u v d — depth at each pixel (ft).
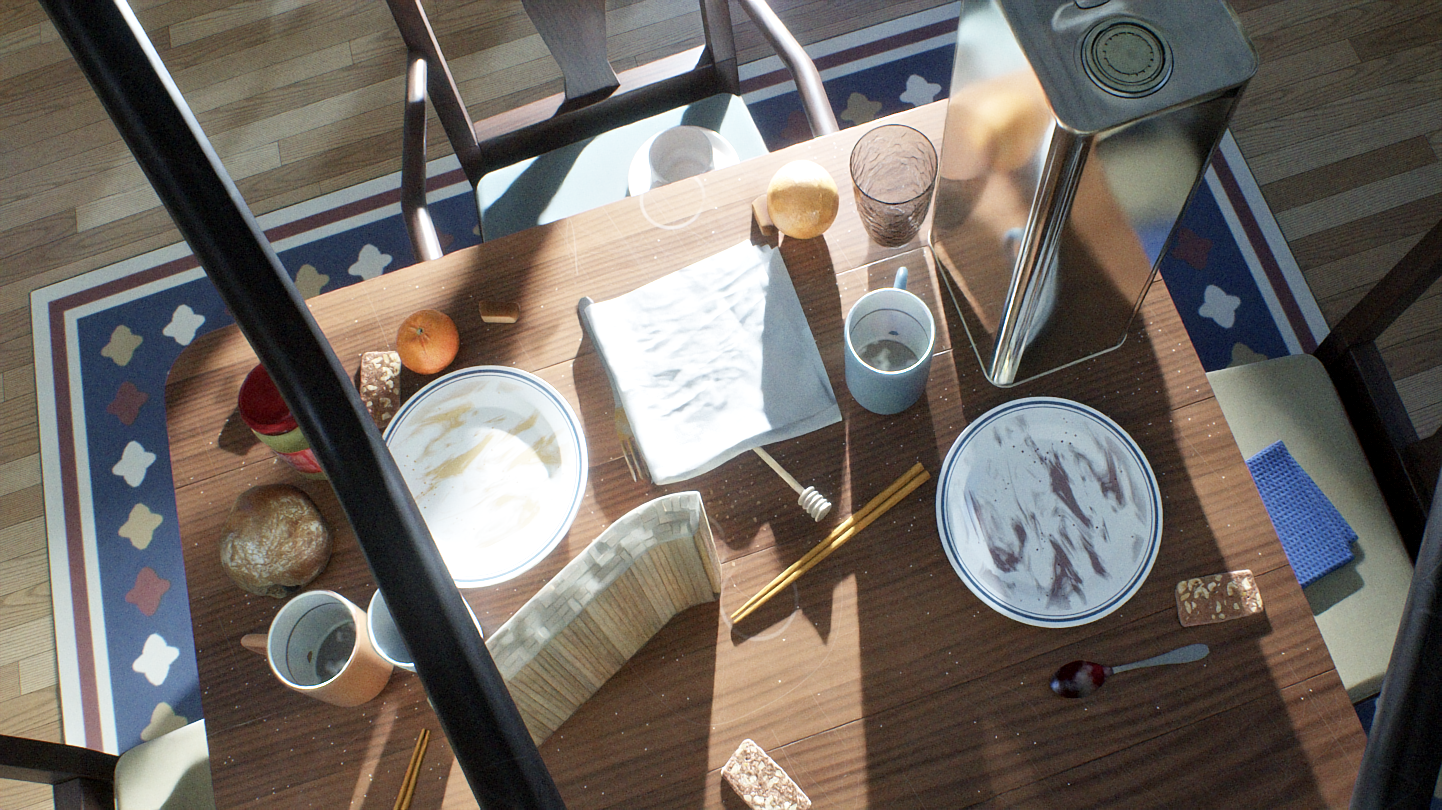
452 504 3.617
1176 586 3.471
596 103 5.174
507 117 5.161
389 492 0.663
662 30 7.309
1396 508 4.611
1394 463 4.547
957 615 3.476
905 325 3.637
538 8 4.726
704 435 3.668
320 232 6.887
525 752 0.600
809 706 3.402
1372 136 6.894
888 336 3.734
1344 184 6.790
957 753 3.344
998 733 3.358
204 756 4.362
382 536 0.648
